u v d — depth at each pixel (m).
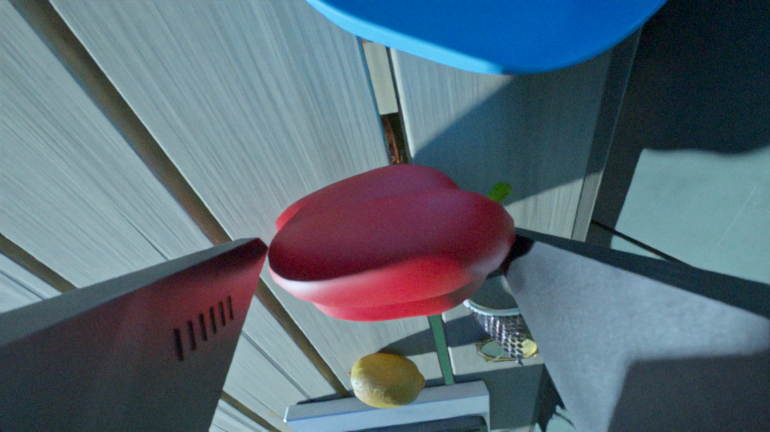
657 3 0.061
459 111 0.113
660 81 0.117
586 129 0.121
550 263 0.065
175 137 0.111
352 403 0.257
